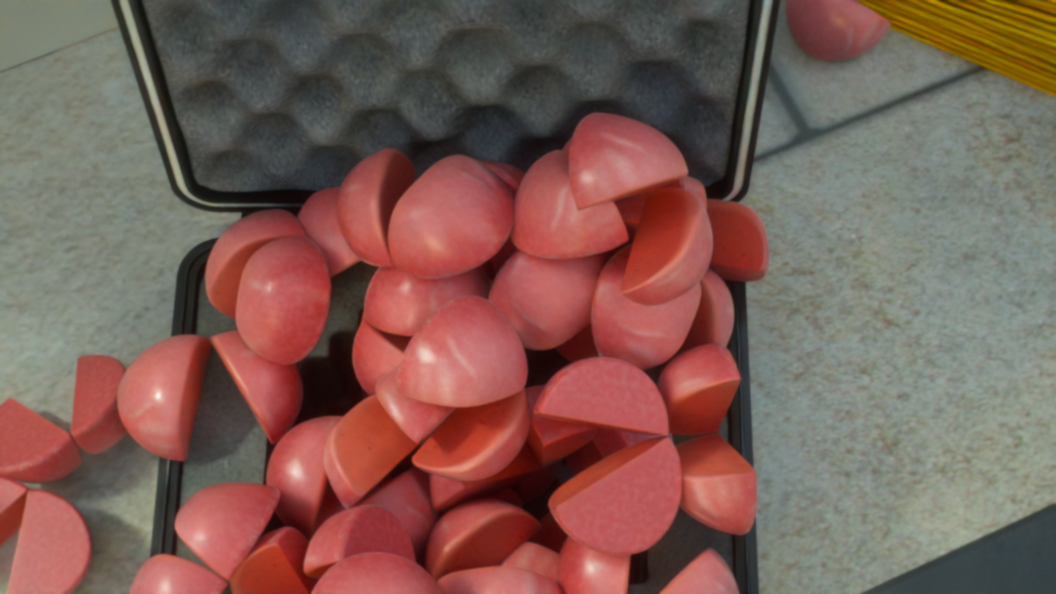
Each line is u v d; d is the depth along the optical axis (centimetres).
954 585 28.0
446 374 53.2
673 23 55.4
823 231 71.3
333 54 57.1
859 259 70.8
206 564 59.7
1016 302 69.8
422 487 59.4
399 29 56.1
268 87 58.4
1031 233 71.0
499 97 58.5
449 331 53.6
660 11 55.3
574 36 56.7
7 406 67.5
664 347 57.1
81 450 68.5
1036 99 73.5
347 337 63.8
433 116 59.6
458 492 57.9
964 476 67.0
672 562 59.2
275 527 63.2
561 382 54.7
